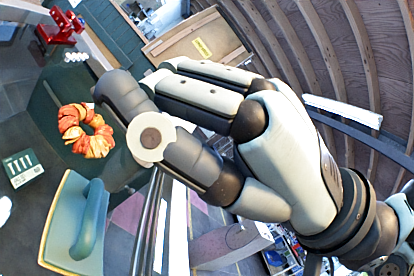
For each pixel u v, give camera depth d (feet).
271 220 0.172
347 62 4.416
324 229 0.193
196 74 0.194
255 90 0.174
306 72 6.922
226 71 0.188
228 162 0.169
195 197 8.178
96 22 2.866
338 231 0.179
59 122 0.446
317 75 6.917
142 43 3.762
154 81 0.166
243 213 0.166
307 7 3.894
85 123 0.622
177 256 0.621
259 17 7.213
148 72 4.012
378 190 5.843
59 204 0.282
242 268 6.277
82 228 0.241
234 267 5.852
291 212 0.173
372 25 2.231
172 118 0.858
